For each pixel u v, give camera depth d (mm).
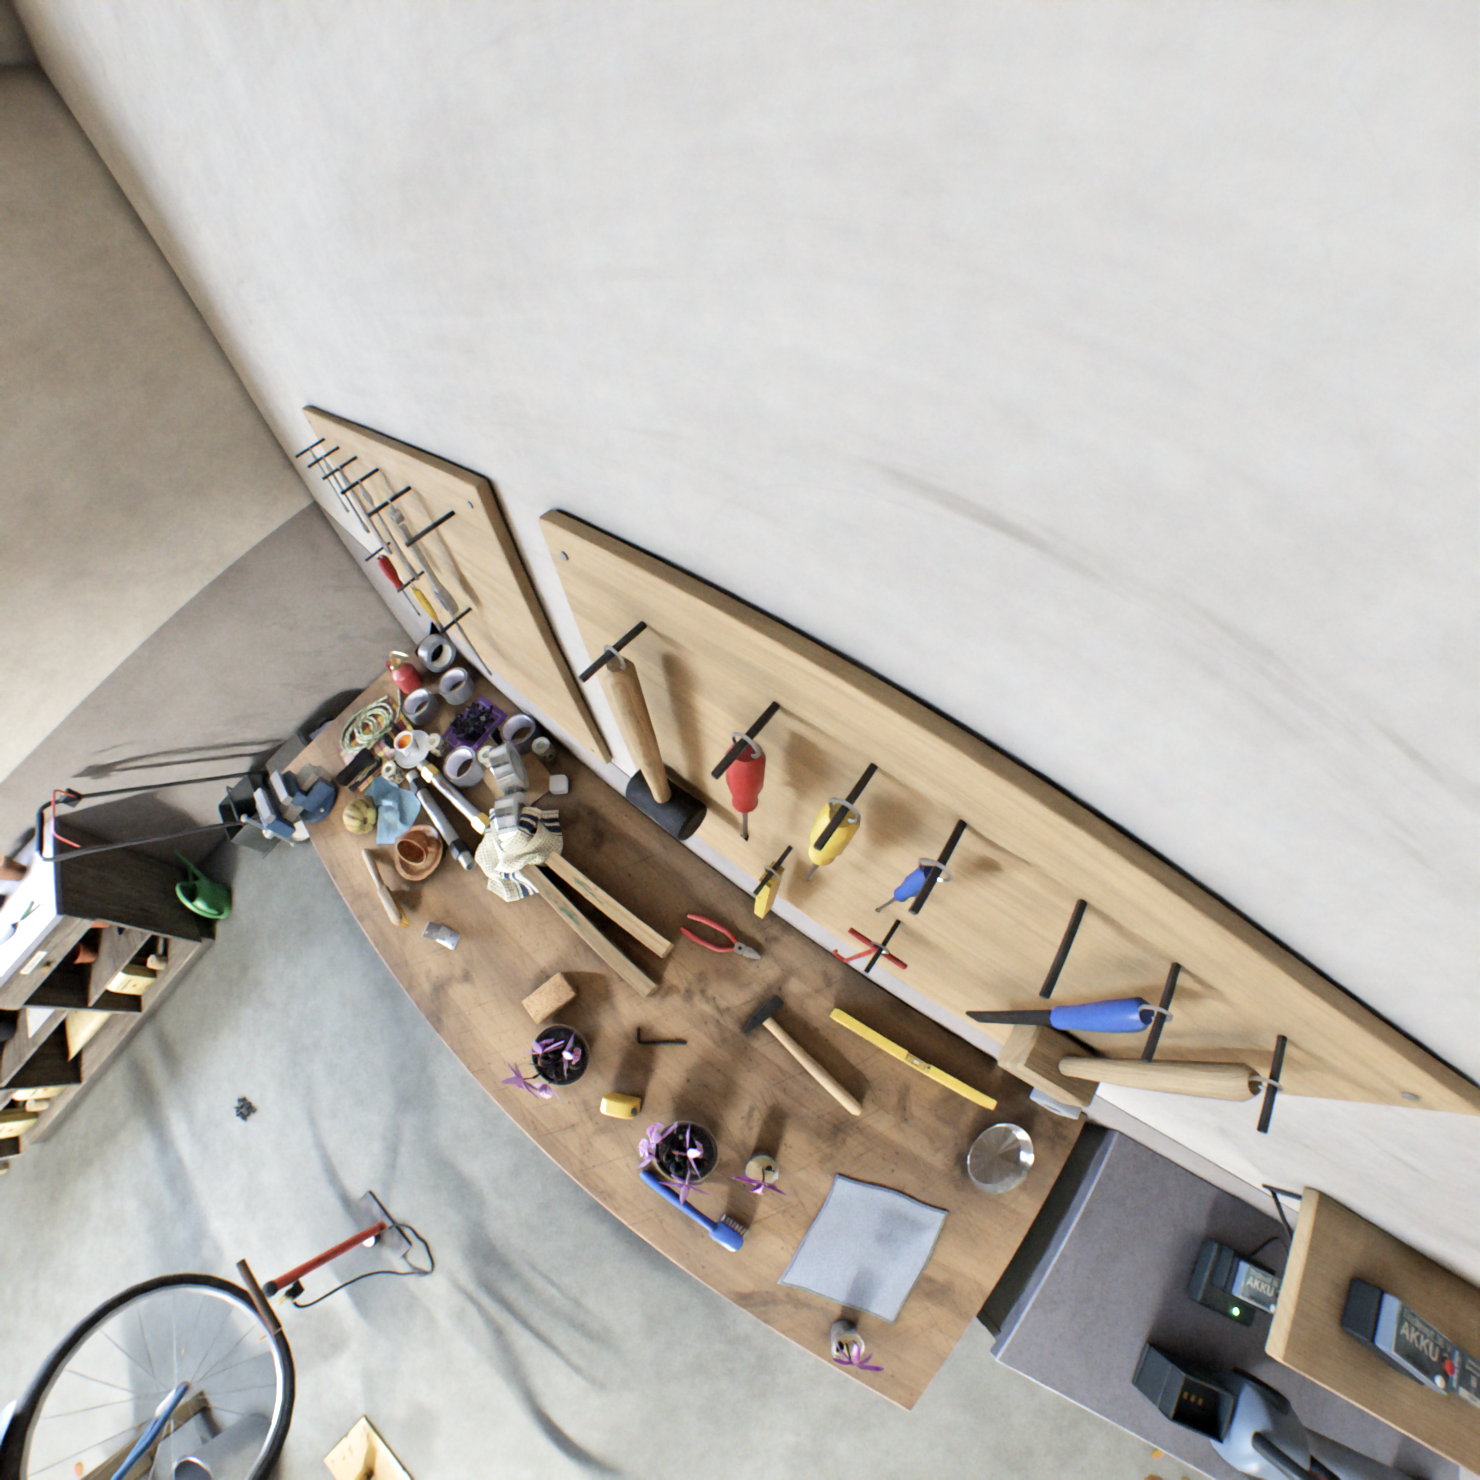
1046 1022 343
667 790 583
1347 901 137
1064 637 181
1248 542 104
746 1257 635
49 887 922
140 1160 1012
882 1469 696
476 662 1280
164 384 917
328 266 290
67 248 520
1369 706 98
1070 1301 514
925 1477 669
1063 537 152
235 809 1655
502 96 117
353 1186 1162
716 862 1007
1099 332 96
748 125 99
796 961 960
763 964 958
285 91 147
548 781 1177
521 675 861
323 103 147
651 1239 652
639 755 486
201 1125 1158
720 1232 632
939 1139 748
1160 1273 510
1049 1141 718
